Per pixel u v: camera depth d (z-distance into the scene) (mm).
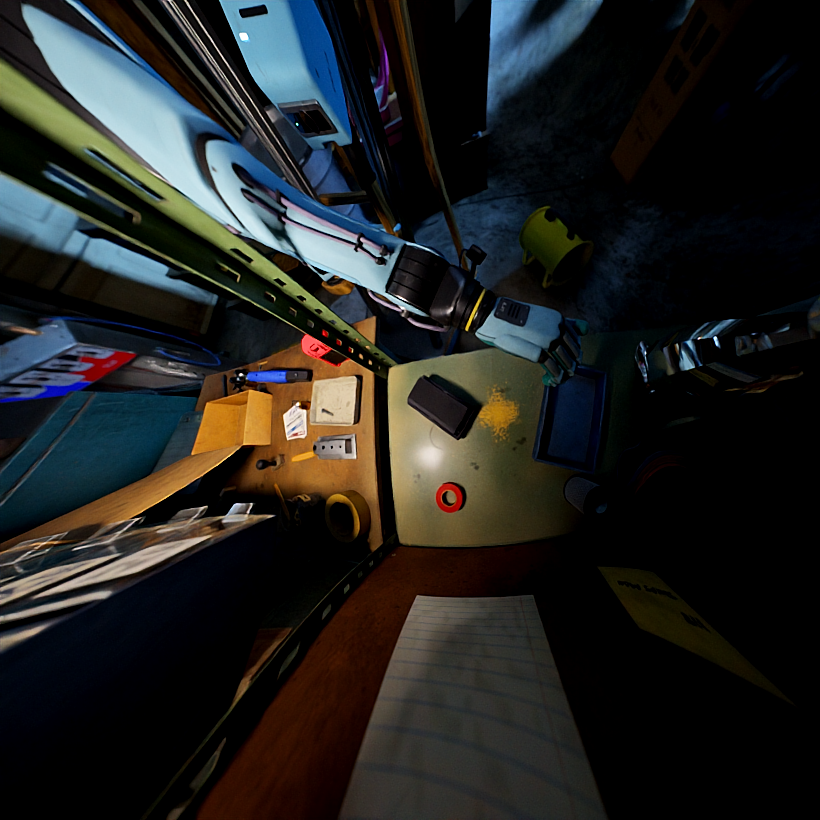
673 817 124
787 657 185
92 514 375
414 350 1272
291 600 275
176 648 158
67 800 141
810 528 318
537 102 1854
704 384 258
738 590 227
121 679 146
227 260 169
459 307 227
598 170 1510
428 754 133
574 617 193
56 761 137
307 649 196
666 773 132
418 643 185
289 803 137
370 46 2753
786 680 173
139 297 1964
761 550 285
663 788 128
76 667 136
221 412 558
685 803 127
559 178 1582
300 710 163
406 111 1220
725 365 239
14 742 130
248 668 193
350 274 224
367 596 254
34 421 568
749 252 1136
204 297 2291
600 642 173
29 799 134
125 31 1122
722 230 1194
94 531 330
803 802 136
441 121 1273
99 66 170
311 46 249
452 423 418
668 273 1200
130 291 1941
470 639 184
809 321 198
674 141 1283
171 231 147
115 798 152
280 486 504
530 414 451
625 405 407
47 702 133
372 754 138
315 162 960
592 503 282
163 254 142
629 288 1238
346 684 167
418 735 139
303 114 275
